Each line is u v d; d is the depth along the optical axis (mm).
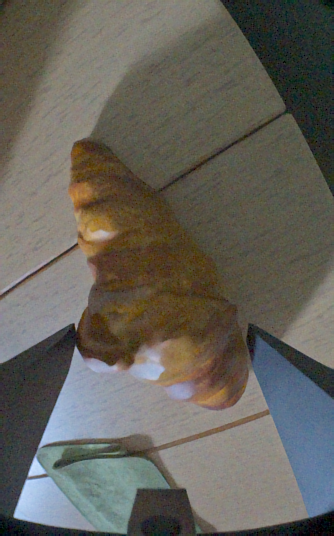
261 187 126
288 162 121
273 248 132
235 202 129
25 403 81
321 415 70
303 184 122
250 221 131
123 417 177
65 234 146
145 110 123
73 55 120
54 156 135
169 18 110
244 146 122
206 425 169
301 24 135
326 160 212
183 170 130
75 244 151
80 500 213
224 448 173
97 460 185
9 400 73
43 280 156
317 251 130
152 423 175
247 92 115
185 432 173
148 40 114
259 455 171
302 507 184
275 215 128
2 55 124
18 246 153
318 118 186
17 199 145
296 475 80
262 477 177
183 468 184
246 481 180
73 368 171
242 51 110
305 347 144
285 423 88
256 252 134
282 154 120
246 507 190
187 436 174
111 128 128
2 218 149
